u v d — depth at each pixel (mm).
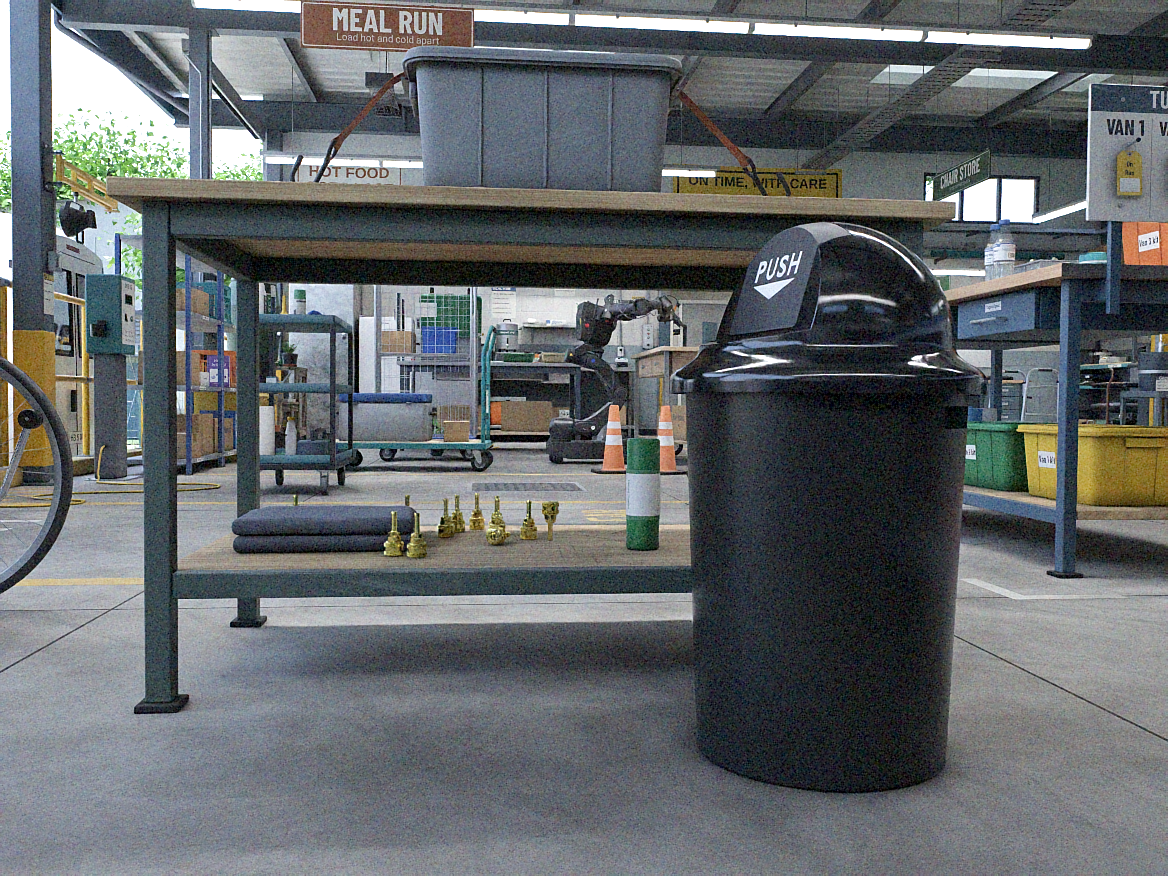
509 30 9284
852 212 1625
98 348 5969
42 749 1392
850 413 1220
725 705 1323
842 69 11389
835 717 1249
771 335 1265
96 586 2608
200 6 6611
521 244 1618
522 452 9769
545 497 5149
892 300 1247
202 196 1519
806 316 1262
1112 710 1608
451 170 1640
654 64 1635
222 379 7256
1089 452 2992
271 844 1100
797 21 6983
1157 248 3130
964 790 1269
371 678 1761
